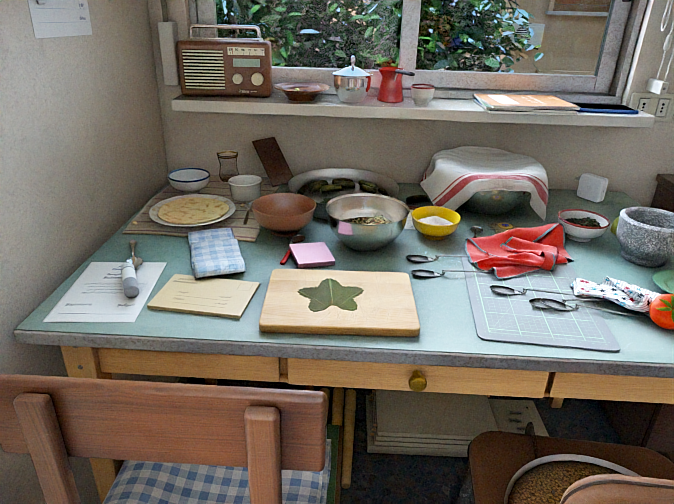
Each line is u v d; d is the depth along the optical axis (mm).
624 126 1326
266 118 1498
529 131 1474
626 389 886
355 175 1485
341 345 810
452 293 959
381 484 1471
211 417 550
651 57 1372
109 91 1193
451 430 1553
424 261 1064
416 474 1504
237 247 1095
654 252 1039
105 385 543
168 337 819
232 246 1097
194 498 864
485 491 914
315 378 891
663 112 1424
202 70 1371
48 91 961
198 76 1384
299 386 1827
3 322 865
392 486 1466
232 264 1000
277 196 1222
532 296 949
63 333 825
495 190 1223
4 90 842
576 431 1669
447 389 886
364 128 1495
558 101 1370
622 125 1324
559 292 943
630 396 892
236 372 915
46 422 543
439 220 1200
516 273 1023
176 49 1398
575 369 801
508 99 1378
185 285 949
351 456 1528
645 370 795
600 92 1478
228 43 1342
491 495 906
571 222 1213
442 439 1541
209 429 558
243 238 1141
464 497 1102
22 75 885
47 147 965
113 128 1220
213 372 917
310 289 927
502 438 1024
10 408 560
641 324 882
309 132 1509
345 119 1487
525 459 979
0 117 836
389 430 1547
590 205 1384
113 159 1227
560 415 1731
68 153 1036
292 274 976
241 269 992
